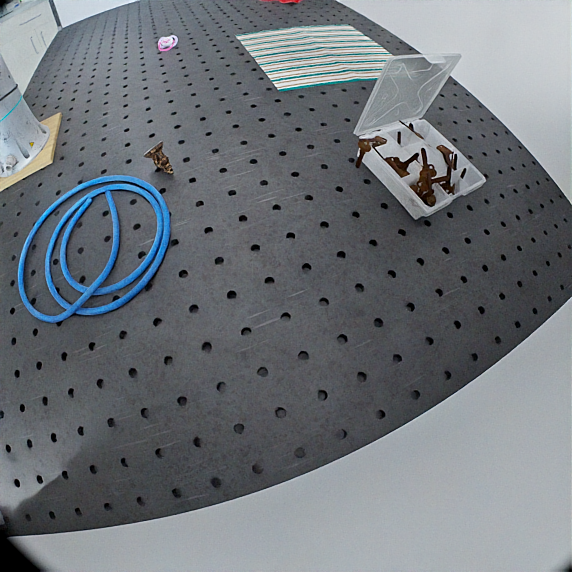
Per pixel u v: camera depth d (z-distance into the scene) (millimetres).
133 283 386
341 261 423
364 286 409
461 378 361
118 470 278
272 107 564
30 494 234
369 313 393
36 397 298
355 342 376
